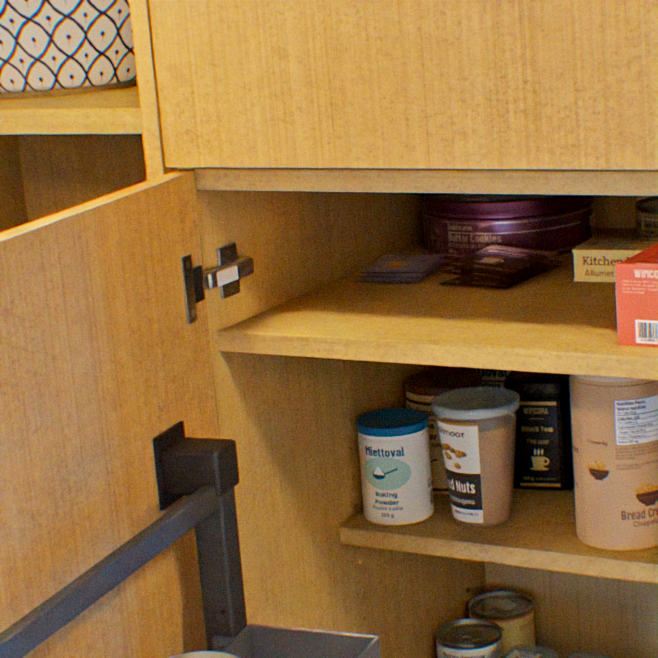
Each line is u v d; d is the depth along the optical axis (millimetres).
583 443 1740
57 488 1398
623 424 1712
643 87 1364
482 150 1443
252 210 1700
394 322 1638
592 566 1737
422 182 1501
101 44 1916
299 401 1794
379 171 1519
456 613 2137
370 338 1585
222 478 1538
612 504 1734
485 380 2040
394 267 1813
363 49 1475
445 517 1877
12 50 1904
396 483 1852
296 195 1769
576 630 2158
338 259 1848
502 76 1419
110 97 1884
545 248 1871
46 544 1384
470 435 1806
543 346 1511
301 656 1584
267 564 1756
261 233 1716
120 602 1494
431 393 1923
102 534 1464
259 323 1676
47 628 1286
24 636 1258
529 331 1566
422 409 1934
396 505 1858
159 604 1558
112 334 1474
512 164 1433
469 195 1910
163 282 1555
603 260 1734
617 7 1359
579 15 1376
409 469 1852
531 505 1894
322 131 1512
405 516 1861
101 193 2388
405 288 1779
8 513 1334
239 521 1708
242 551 1715
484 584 2203
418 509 1866
